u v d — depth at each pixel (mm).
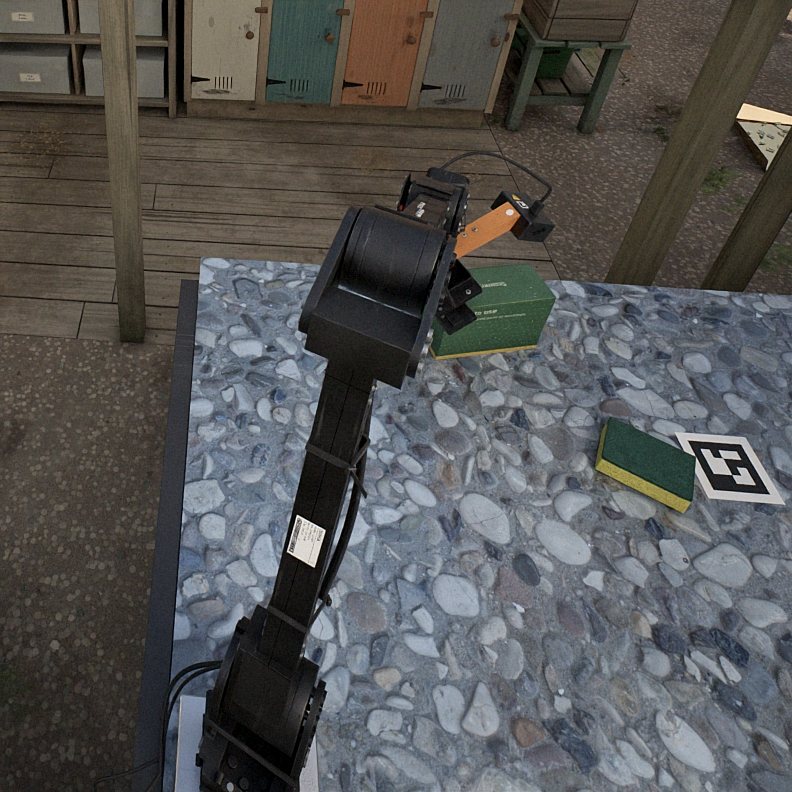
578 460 980
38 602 1634
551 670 791
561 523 914
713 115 1586
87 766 1403
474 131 3012
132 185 1858
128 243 1971
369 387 509
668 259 2419
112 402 2035
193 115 3138
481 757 734
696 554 882
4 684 1512
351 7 2743
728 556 879
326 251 2482
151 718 767
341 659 803
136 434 1956
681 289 1212
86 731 1447
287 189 2746
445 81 2877
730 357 1104
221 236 2551
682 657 798
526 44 3067
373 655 806
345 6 2744
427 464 980
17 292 2366
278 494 952
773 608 834
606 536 901
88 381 2091
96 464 1891
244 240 2533
